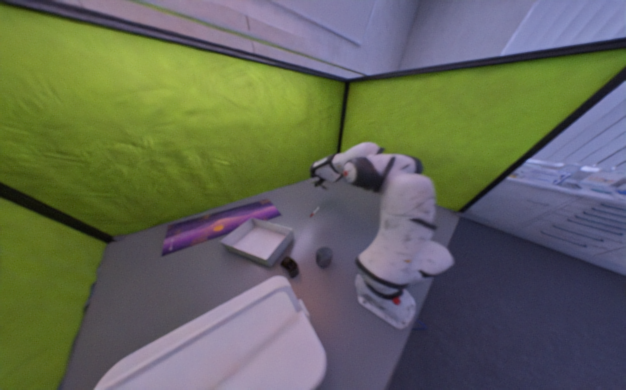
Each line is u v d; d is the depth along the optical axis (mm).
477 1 1420
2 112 417
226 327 283
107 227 703
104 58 467
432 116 877
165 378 228
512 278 1272
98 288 539
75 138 513
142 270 603
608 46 467
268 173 1127
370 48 1615
